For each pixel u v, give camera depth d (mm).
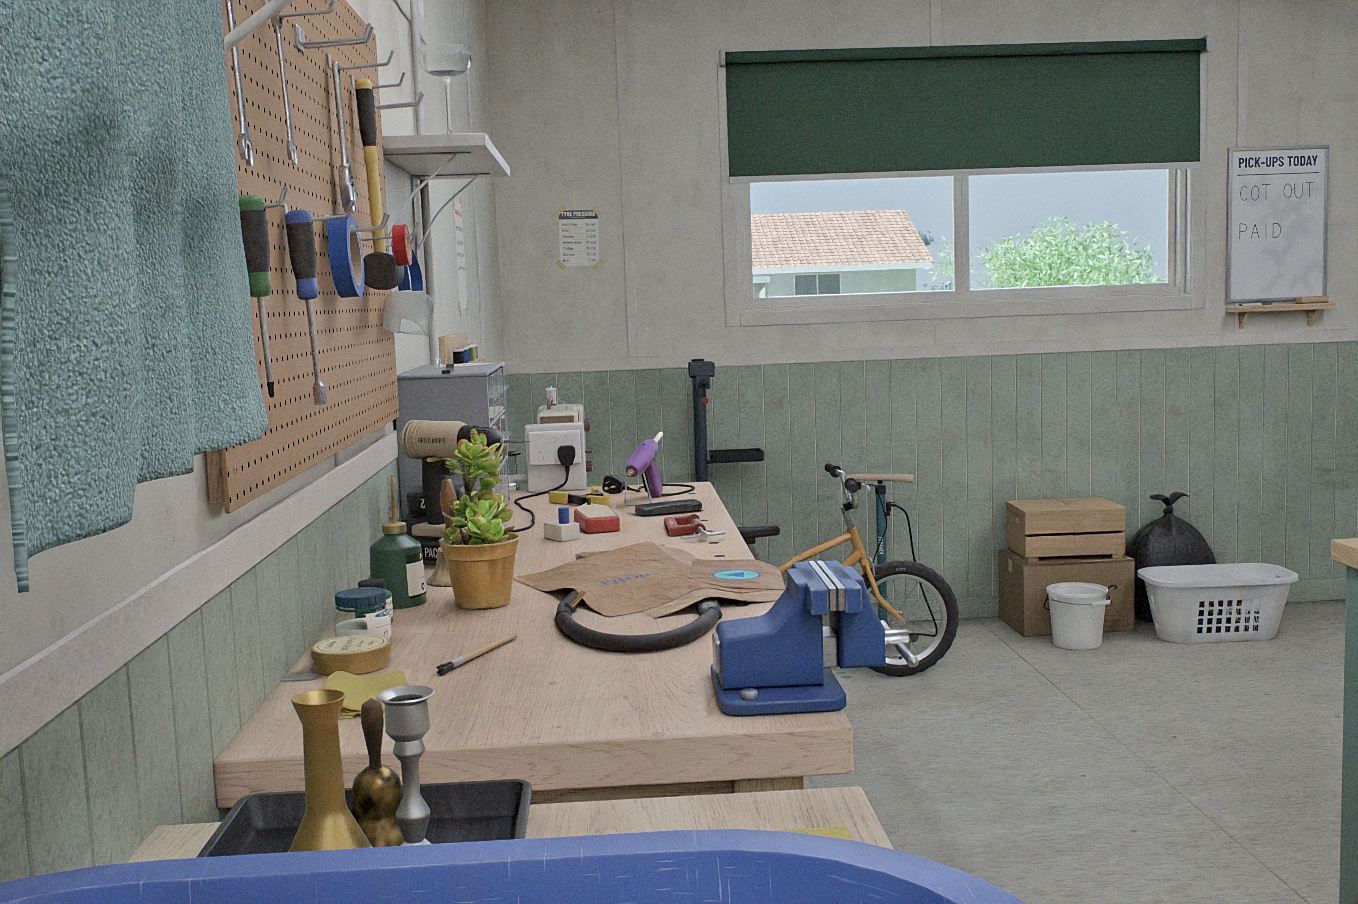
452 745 1314
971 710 4259
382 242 2088
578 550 2315
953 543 5400
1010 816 3399
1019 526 5181
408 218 2801
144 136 743
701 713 1386
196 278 857
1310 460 5447
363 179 2148
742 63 5127
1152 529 5233
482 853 431
